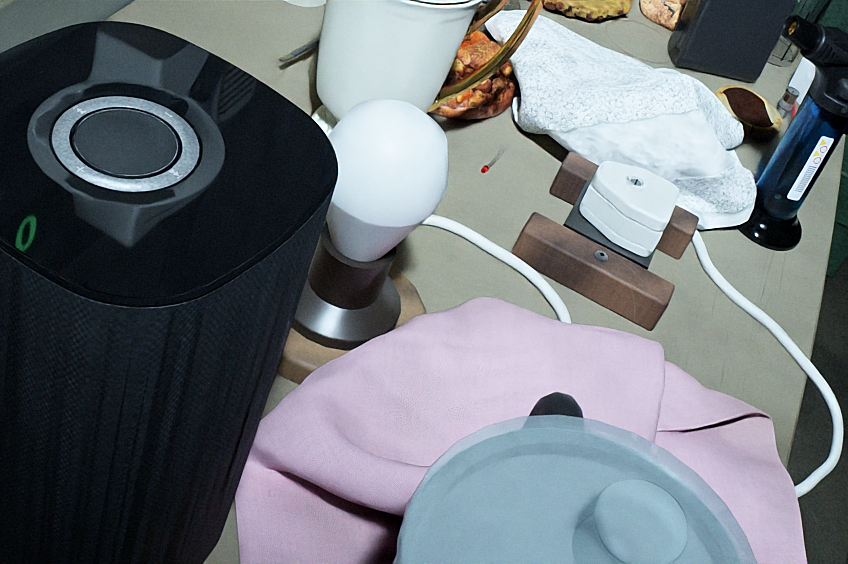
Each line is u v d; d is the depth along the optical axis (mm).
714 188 584
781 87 752
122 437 276
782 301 559
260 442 422
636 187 537
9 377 278
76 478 289
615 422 446
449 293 532
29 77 303
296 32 704
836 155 689
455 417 447
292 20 715
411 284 514
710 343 526
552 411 354
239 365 290
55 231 256
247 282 261
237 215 269
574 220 556
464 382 455
